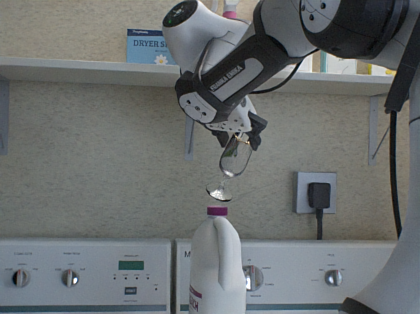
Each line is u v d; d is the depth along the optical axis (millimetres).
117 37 1539
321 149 1621
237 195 1589
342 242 1435
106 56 1536
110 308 1305
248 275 1342
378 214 1646
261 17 719
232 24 899
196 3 915
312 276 1387
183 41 920
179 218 1567
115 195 1543
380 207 1647
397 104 490
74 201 1528
